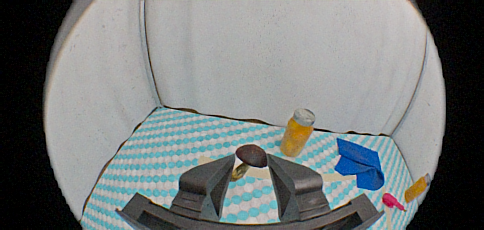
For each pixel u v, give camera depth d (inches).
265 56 16.62
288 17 12.32
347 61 13.62
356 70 13.65
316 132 20.69
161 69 20.19
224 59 17.68
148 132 18.56
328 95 17.58
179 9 13.70
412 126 9.40
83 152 6.06
